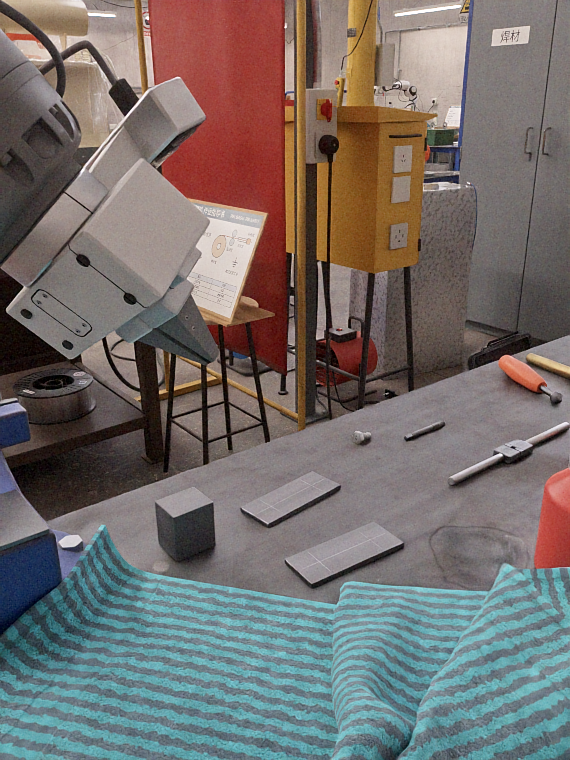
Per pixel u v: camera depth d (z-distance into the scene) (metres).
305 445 0.801
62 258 0.312
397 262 2.513
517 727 0.413
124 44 10.948
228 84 2.159
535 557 0.586
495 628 0.484
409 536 0.632
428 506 0.678
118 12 10.756
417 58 10.456
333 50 11.777
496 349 2.633
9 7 0.281
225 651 0.494
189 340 0.365
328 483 0.711
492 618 0.494
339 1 11.417
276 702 0.453
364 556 0.597
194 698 0.454
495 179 3.476
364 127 2.328
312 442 0.808
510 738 0.407
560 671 0.454
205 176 2.386
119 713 0.444
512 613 0.499
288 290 2.886
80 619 0.520
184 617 0.530
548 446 0.792
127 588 0.561
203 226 0.333
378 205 2.373
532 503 0.681
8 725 0.437
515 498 0.690
